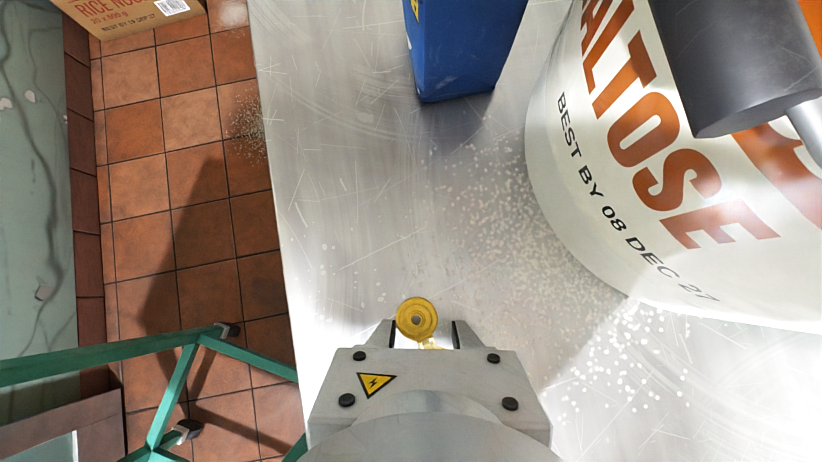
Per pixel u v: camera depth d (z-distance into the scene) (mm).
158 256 1171
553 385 230
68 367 585
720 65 56
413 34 206
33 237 974
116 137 1240
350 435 86
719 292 145
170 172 1211
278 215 255
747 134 89
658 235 144
